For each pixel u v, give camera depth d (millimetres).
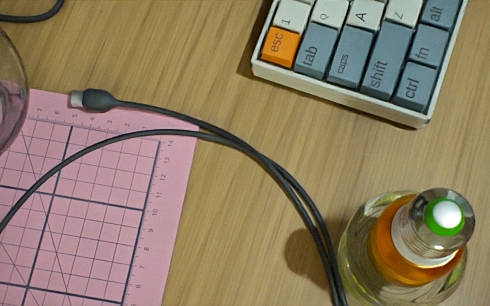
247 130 412
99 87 419
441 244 280
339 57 395
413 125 404
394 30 400
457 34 429
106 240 391
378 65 394
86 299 382
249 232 394
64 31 429
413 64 394
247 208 398
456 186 402
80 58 424
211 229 395
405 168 405
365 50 396
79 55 425
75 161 404
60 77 421
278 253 391
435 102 395
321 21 402
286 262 390
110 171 402
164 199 397
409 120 400
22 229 393
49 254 389
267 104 416
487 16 432
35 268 386
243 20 432
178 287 386
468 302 384
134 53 425
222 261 390
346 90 396
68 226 393
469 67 423
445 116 414
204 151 408
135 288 383
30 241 391
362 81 392
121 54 425
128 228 393
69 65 423
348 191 401
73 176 401
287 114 414
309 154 407
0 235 392
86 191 399
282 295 385
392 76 392
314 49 396
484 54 425
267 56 397
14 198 398
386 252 315
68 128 409
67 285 384
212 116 414
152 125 410
